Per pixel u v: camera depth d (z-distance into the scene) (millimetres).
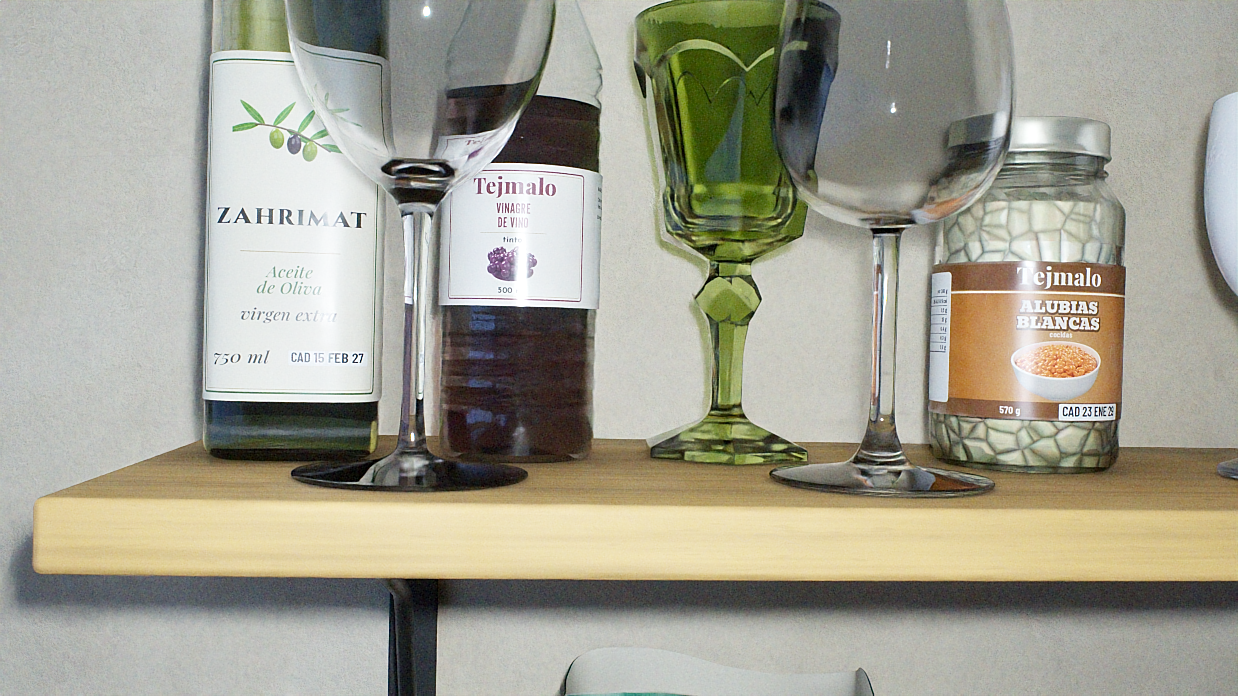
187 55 534
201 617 539
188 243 535
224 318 417
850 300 563
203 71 535
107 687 535
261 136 416
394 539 332
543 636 553
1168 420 579
